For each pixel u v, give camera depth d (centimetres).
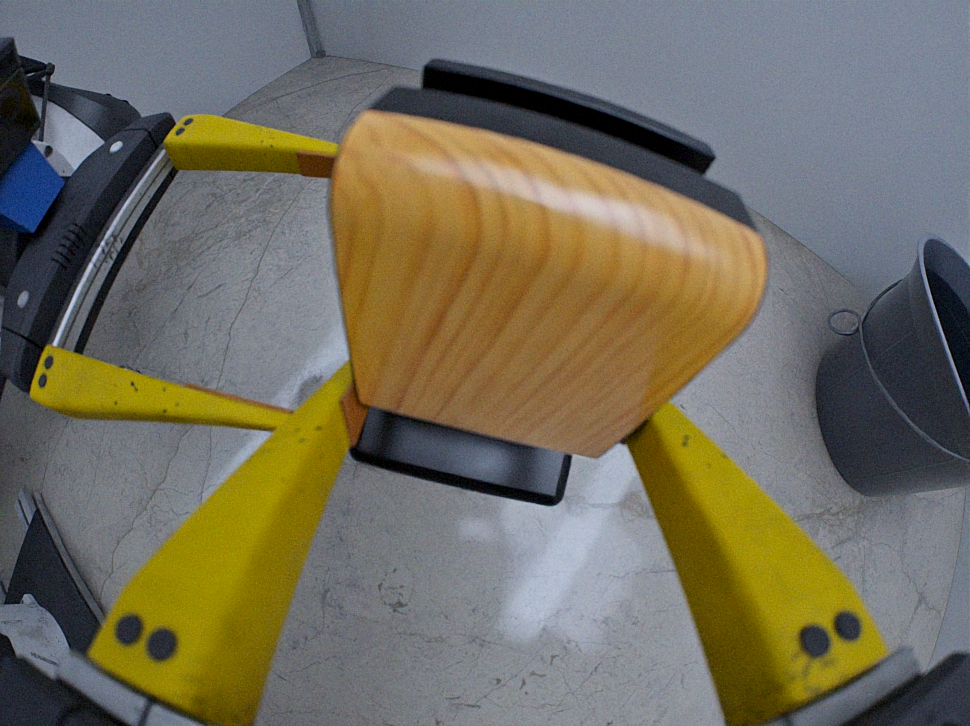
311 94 64.1
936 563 30.4
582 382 6.3
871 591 30.7
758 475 37.3
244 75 61.3
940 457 21.2
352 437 8.3
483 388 7.0
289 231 48.8
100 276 9.2
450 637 31.5
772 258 49.4
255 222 49.7
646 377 5.9
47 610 23.0
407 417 13.4
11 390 38.4
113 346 41.9
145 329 43.0
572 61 50.3
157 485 35.3
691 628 31.4
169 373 40.6
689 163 6.0
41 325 7.2
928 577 29.8
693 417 39.8
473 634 31.6
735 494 5.1
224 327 43.0
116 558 31.3
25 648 15.7
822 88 30.2
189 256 47.6
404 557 34.2
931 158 24.2
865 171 34.1
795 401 40.7
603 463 37.9
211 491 35.6
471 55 58.2
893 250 38.5
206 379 40.4
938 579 29.3
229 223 49.8
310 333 42.8
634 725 27.6
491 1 46.3
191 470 36.3
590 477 37.4
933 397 21.1
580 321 5.2
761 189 49.3
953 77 13.8
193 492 35.4
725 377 41.7
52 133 11.4
